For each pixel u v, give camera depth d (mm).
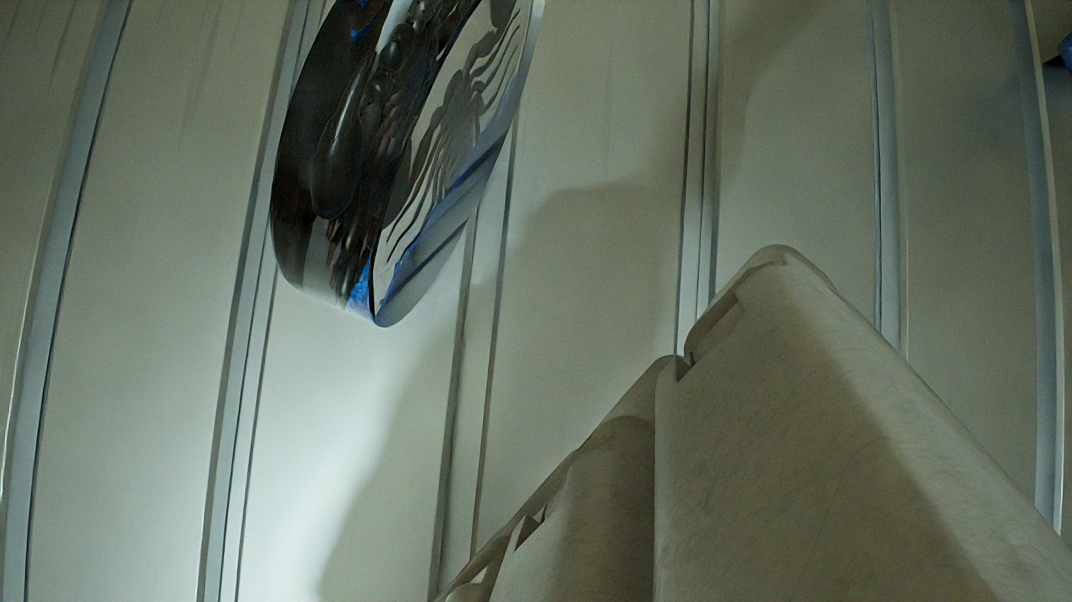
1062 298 175
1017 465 167
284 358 153
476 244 173
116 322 150
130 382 148
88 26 159
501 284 160
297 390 152
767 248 70
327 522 148
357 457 151
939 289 171
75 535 142
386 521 150
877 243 184
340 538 148
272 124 163
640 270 164
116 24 168
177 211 155
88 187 154
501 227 174
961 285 172
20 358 147
